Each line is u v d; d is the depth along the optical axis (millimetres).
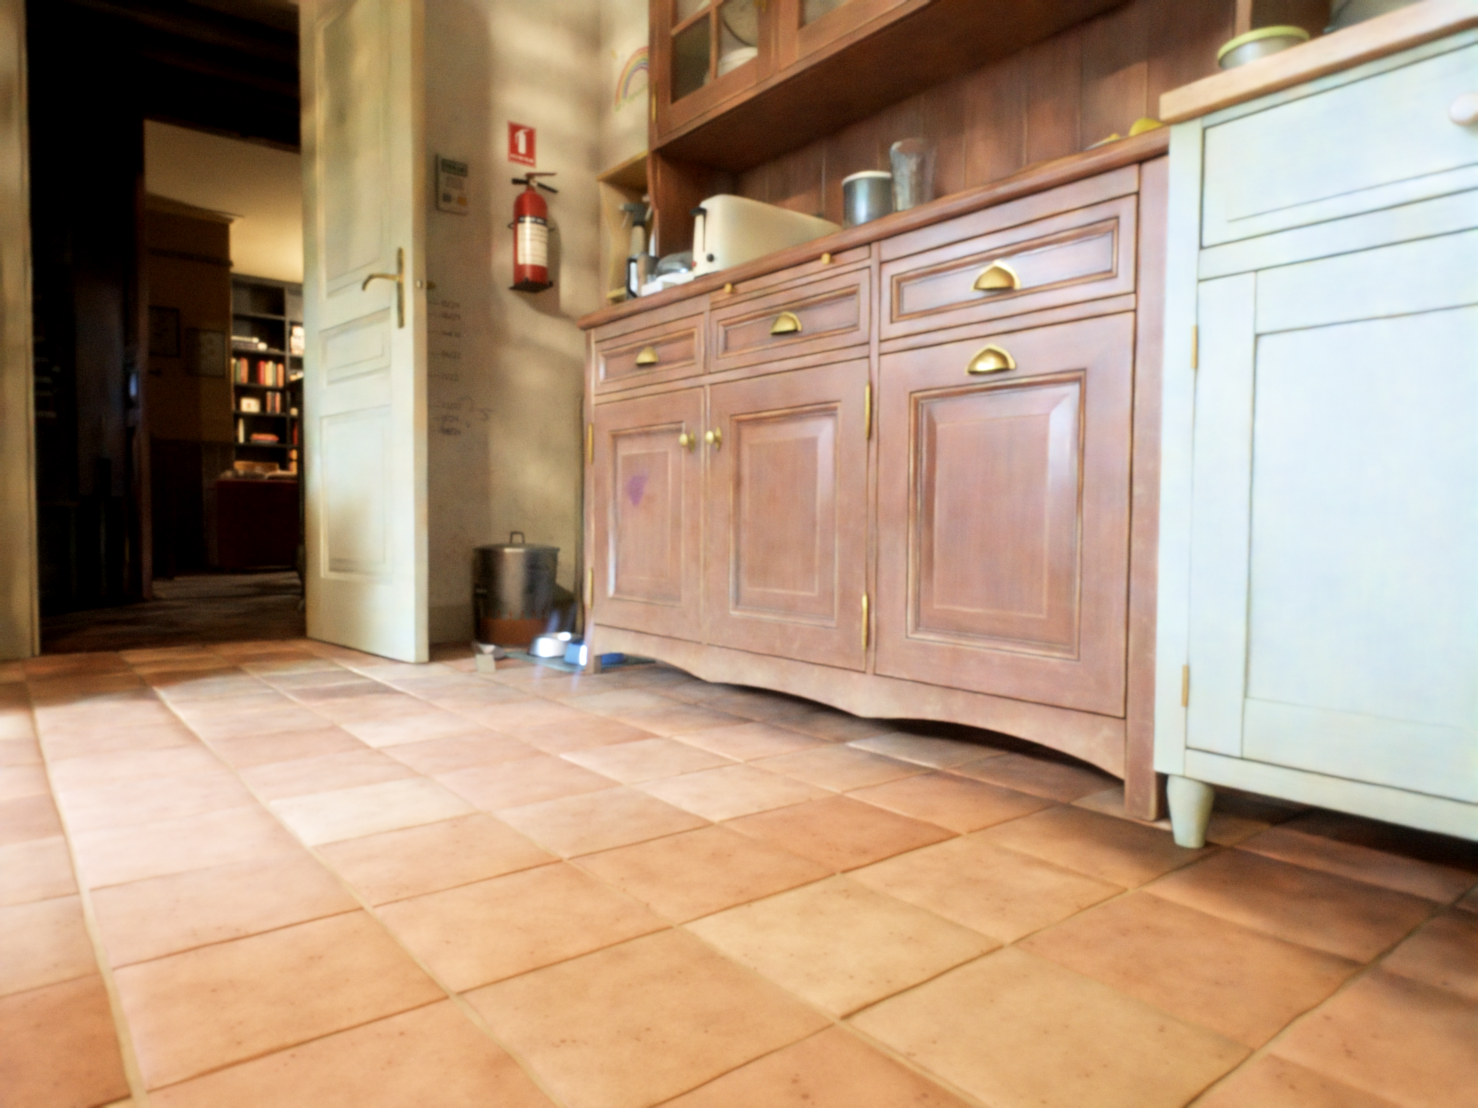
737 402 1912
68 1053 697
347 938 890
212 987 796
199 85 4758
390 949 868
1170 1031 739
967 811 1297
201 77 4762
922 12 1785
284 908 957
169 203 6731
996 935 912
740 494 1928
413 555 2500
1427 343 946
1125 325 1265
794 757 1584
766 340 1855
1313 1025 749
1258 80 1039
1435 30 915
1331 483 1016
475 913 950
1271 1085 668
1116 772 1289
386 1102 642
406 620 2537
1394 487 971
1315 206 1015
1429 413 946
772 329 1809
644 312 2171
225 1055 697
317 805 1300
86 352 4660
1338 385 1009
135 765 1499
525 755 1584
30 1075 670
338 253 2803
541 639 2680
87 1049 702
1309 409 1031
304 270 2987
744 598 1921
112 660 2573
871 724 1842
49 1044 709
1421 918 959
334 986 799
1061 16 1794
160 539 5733
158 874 1050
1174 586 1143
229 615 3753
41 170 4534
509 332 3105
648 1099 648
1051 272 1362
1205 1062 697
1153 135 1215
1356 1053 710
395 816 1255
